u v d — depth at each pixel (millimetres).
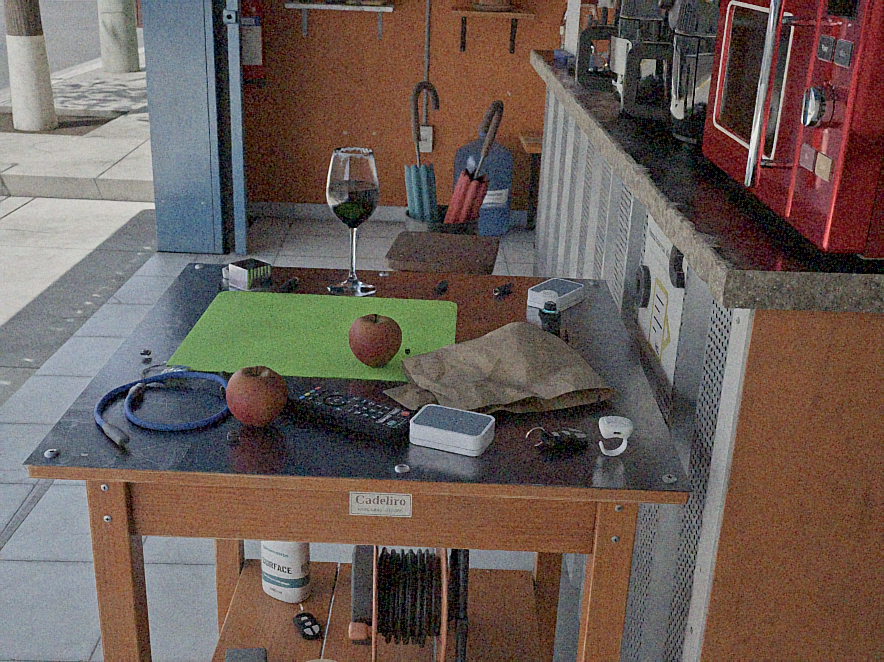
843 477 1115
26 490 2456
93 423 1160
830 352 1061
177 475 1075
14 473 2529
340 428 1172
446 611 1441
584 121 1894
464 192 3145
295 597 1728
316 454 1112
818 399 1080
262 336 1420
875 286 1013
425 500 1152
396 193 4808
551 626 1859
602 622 1193
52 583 2118
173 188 4178
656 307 1457
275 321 1476
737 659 1201
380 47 4567
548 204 2708
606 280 1897
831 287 1013
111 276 3951
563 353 1336
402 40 4557
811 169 1037
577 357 1336
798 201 1074
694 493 1236
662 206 1274
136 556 1190
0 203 4888
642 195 1394
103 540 1163
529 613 1735
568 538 1167
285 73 4601
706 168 1452
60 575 2145
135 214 4796
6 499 2415
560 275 2511
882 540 1145
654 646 1474
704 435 1201
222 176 4205
